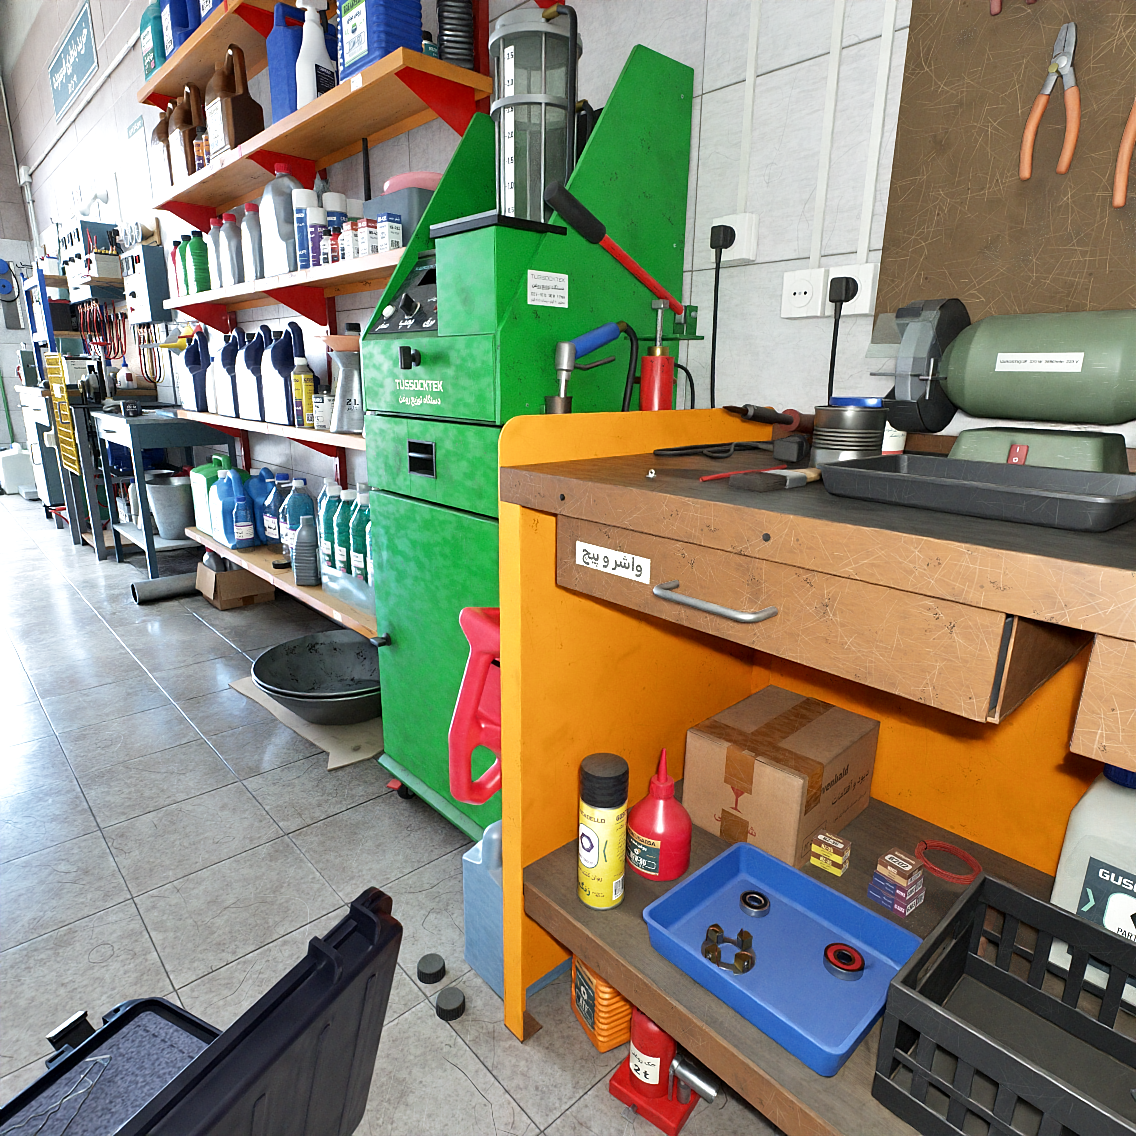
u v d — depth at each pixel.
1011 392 0.846
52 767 1.807
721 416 1.157
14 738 1.945
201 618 2.897
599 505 0.759
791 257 1.204
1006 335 0.843
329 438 2.025
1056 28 0.870
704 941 0.917
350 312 2.342
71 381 3.952
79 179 4.685
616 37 1.389
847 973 0.858
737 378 1.321
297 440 2.429
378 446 1.445
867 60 1.066
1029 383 0.827
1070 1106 0.580
